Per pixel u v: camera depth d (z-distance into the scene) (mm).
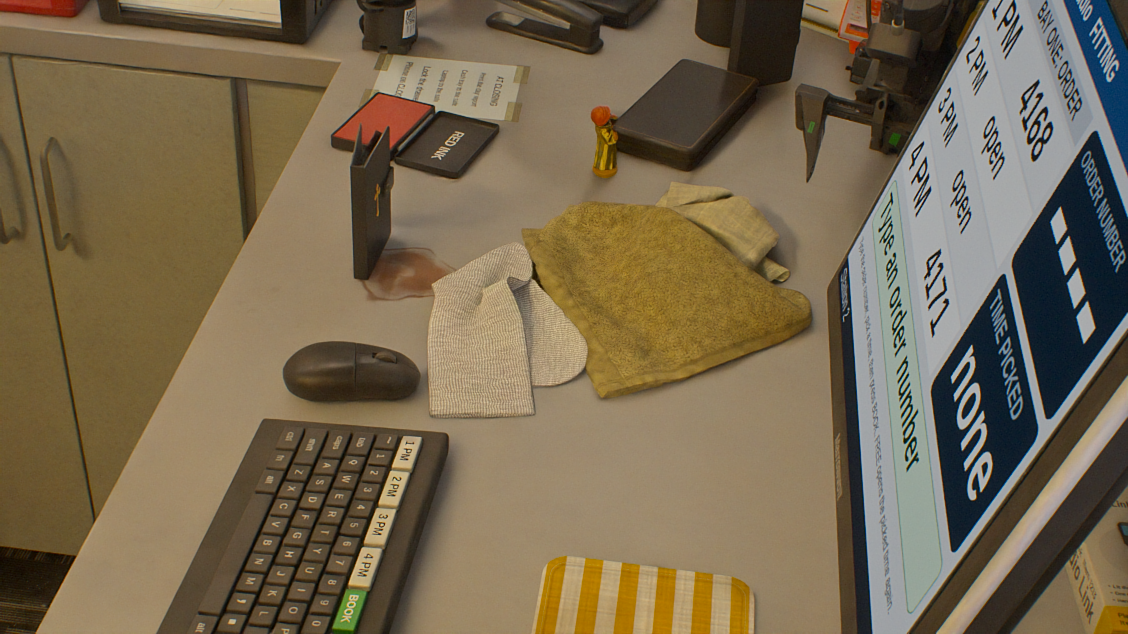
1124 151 593
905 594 663
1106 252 579
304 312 1310
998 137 742
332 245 1397
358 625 996
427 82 1669
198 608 1013
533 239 1413
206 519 1098
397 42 1711
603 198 1493
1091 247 594
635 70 1723
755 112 1658
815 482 1170
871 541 728
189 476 1134
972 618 610
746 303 1307
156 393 2036
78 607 1023
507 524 1112
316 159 1521
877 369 808
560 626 1030
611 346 1272
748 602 1059
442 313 1295
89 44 1725
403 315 1315
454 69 1698
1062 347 589
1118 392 538
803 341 1319
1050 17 726
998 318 664
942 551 639
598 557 1090
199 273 1905
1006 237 687
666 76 1657
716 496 1151
